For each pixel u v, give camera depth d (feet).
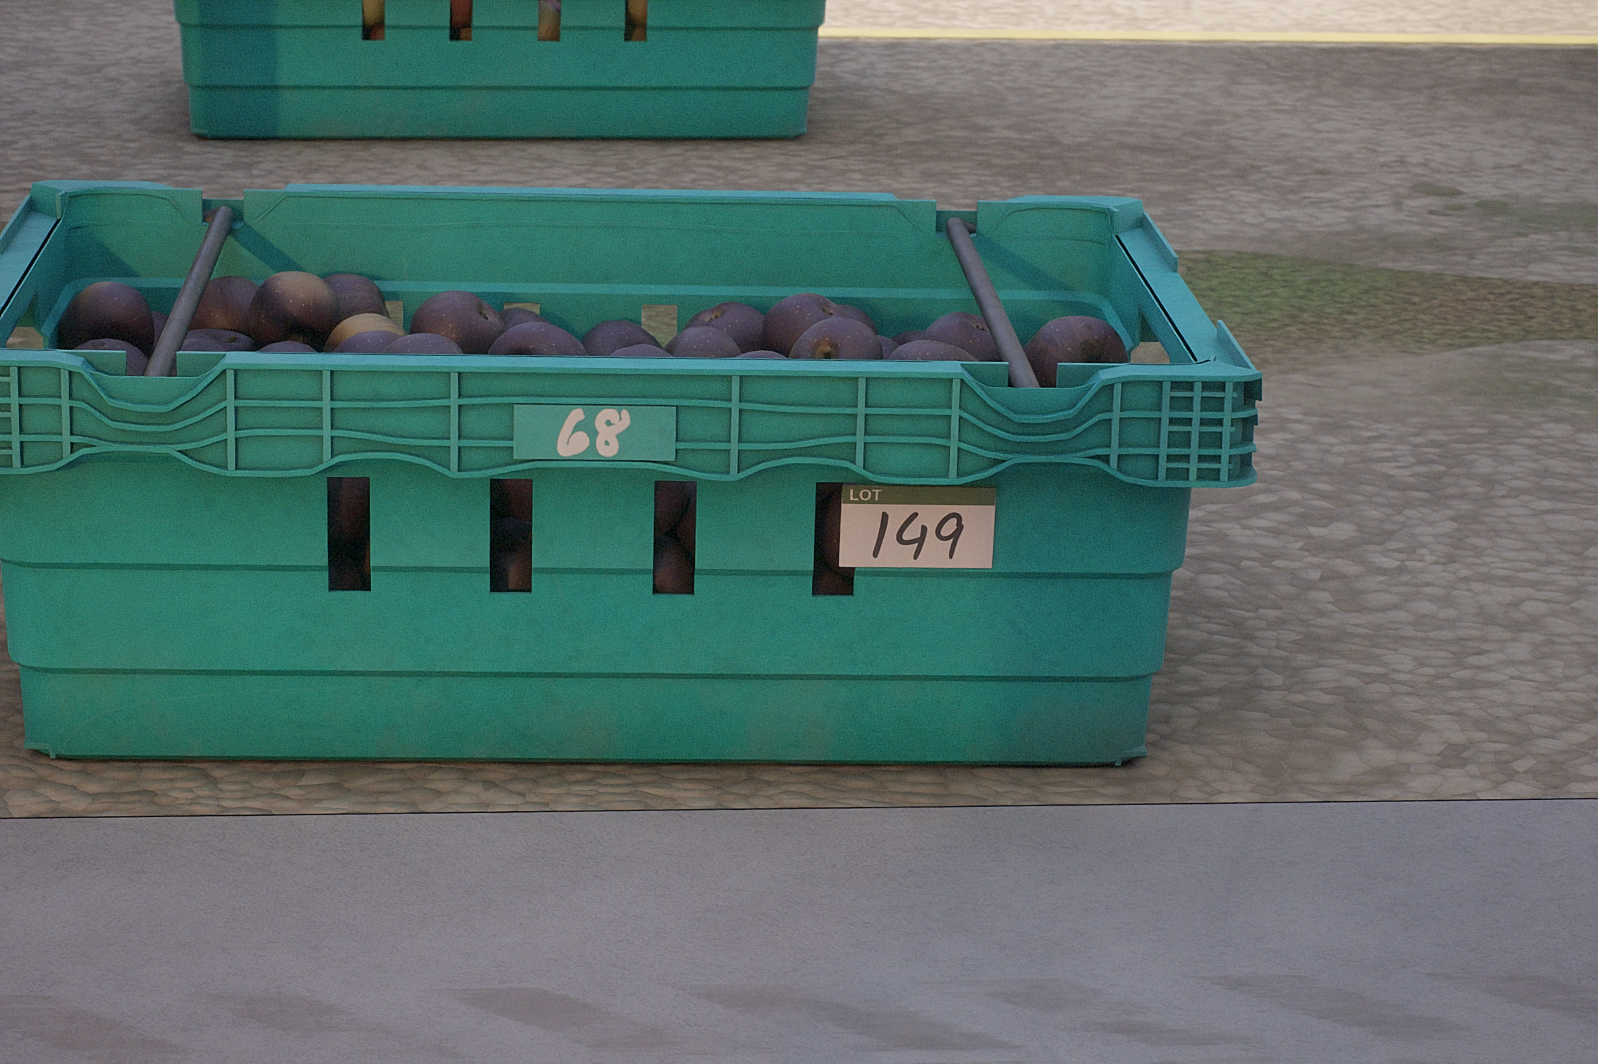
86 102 11.254
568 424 5.627
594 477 5.730
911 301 6.864
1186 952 5.254
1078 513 5.789
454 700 5.858
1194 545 7.165
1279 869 5.562
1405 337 8.783
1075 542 5.804
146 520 5.715
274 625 5.791
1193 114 11.514
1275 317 8.939
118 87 11.491
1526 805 5.846
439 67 10.686
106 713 5.835
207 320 6.641
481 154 10.594
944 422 5.673
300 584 5.773
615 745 5.896
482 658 5.826
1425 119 11.534
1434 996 5.131
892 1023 4.998
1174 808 5.792
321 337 6.534
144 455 5.670
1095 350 6.400
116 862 5.466
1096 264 6.858
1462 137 11.251
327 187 6.805
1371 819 5.769
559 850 5.557
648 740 5.896
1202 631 6.678
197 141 10.674
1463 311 9.051
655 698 5.875
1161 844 5.646
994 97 11.708
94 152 10.475
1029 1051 4.924
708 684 5.872
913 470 5.691
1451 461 7.763
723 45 10.778
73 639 5.781
